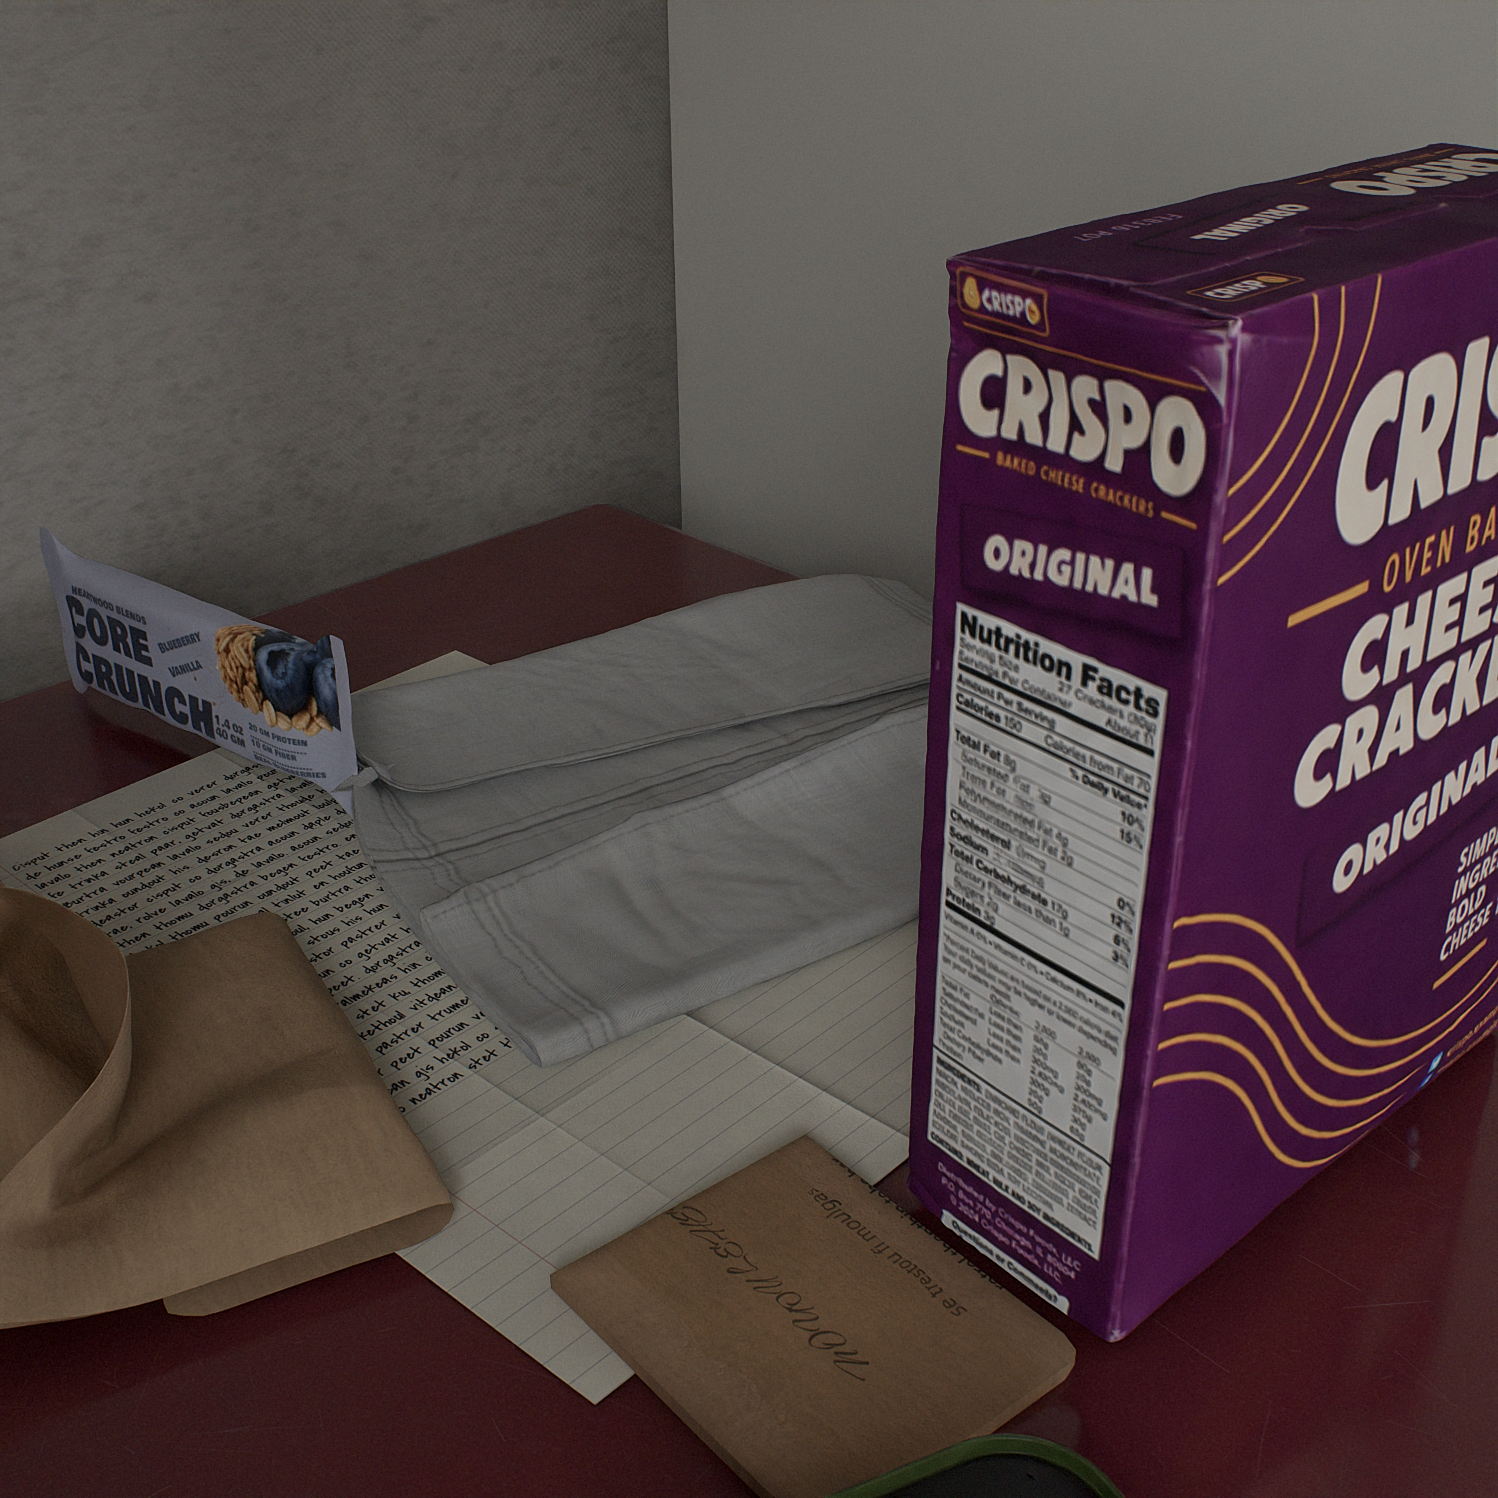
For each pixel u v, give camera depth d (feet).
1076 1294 1.220
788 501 2.866
